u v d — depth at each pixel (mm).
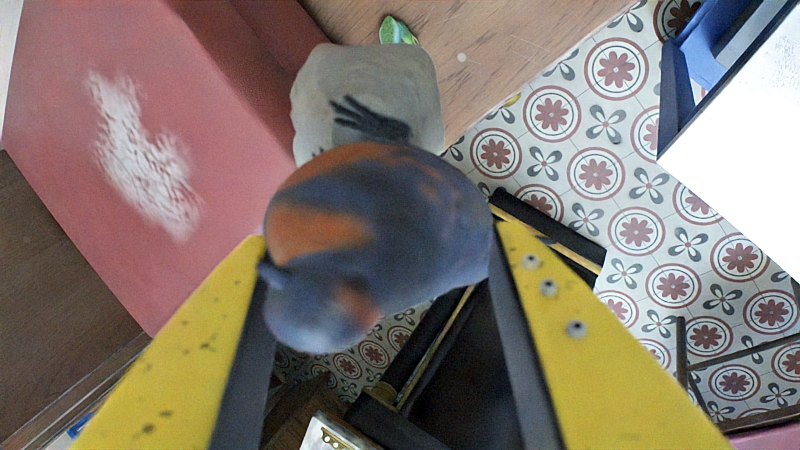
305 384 2353
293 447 1991
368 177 87
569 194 1350
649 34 1069
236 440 71
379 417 805
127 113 414
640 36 1080
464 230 98
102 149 459
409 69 125
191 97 366
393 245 85
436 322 1022
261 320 90
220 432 66
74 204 543
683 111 539
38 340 632
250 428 78
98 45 390
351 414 793
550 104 1258
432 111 140
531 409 75
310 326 75
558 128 1278
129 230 505
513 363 87
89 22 382
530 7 368
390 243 85
